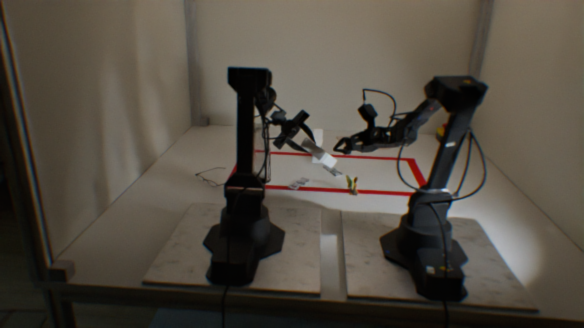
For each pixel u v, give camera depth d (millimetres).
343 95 2082
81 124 1152
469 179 1600
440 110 2071
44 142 1001
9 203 3118
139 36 1489
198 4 1986
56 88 1036
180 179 1535
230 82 1051
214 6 1983
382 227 1229
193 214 1274
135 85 1475
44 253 957
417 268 1009
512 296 959
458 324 952
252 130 1054
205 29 2023
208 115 2170
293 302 951
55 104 1035
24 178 893
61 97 1058
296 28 1989
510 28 1669
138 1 1468
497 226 1273
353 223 1247
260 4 1965
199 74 2100
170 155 1758
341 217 1280
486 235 1203
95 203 1246
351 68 2034
